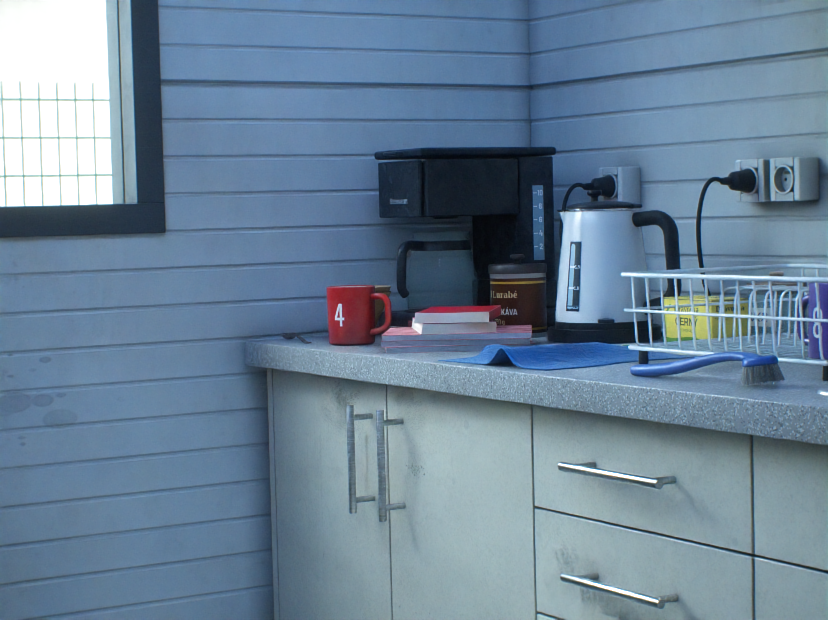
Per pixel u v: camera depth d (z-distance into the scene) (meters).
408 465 2.736
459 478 2.615
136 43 3.019
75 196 13.867
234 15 3.115
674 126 3.071
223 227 3.119
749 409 2.011
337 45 3.219
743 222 2.934
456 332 2.784
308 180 3.199
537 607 2.460
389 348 2.781
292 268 3.189
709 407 2.069
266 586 3.189
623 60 3.182
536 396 2.366
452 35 3.340
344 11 3.223
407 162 3.103
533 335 3.031
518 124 3.422
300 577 3.066
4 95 13.555
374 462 2.827
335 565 2.956
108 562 3.034
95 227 2.994
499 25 3.392
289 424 3.073
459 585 2.630
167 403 3.078
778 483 2.035
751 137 2.908
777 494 2.037
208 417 3.117
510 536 2.508
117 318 3.026
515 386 2.407
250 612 3.172
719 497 2.123
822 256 2.784
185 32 3.070
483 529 2.567
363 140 3.253
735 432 2.033
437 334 2.781
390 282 3.292
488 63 3.382
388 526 2.799
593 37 3.253
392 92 3.280
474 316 2.777
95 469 3.016
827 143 2.761
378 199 3.273
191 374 3.098
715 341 2.553
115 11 3.069
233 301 3.135
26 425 2.953
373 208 3.268
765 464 2.052
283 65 3.166
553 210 3.194
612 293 2.863
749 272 2.928
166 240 3.066
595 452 2.329
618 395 2.215
